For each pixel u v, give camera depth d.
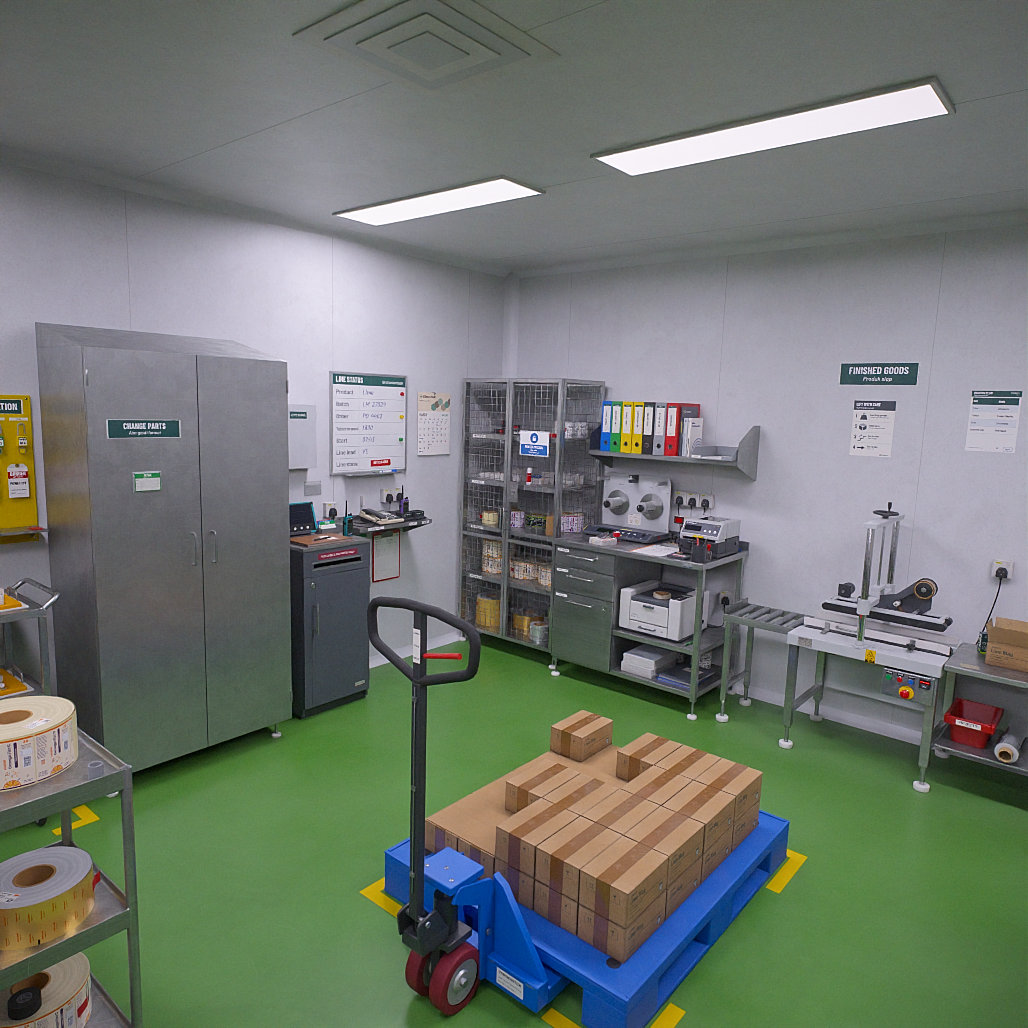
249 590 3.553
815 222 3.836
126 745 3.192
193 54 2.164
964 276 3.701
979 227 3.642
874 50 2.011
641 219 3.885
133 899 1.752
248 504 3.496
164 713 3.304
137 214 3.500
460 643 5.416
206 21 1.970
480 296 5.308
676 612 4.262
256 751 3.675
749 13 1.843
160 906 2.548
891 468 3.993
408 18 1.898
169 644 3.284
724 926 2.501
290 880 2.705
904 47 1.990
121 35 2.064
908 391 3.907
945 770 3.710
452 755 3.698
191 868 2.756
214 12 1.922
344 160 3.079
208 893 2.621
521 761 3.658
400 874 2.589
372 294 4.586
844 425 4.127
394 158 3.033
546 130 2.669
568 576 4.609
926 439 3.874
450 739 3.872
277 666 3.722
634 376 4.947
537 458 5.536
